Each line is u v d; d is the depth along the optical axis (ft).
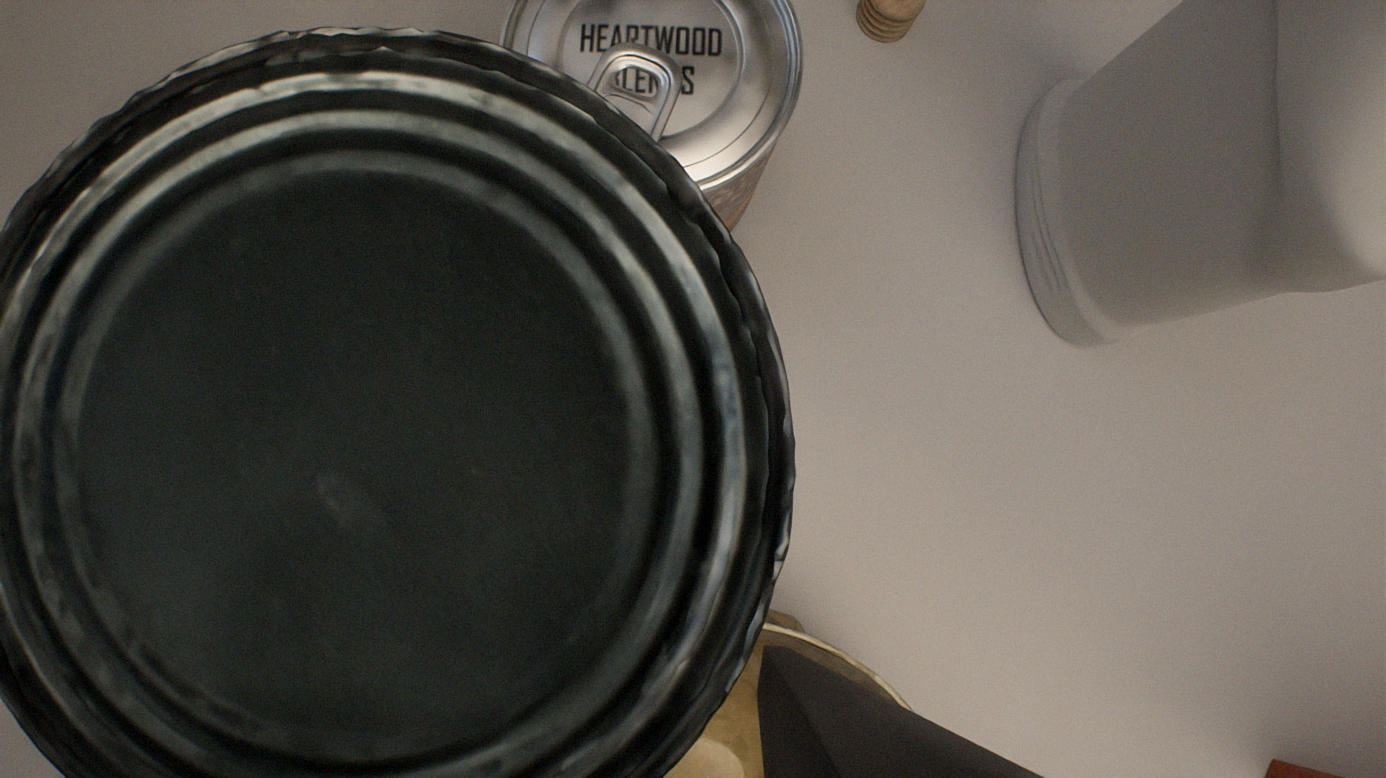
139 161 0.328
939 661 1.246
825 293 1.249
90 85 1.210
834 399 1.246
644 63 0.871
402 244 0.349
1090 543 1.258
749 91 0.877
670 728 0.343
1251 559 1.268
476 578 0.339
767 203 1.248
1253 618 1.267
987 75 1.265
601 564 0.349
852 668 0.979
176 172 0.330
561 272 0.361
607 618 0.345
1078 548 1.257
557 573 0.345
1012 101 1.265
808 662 0.364
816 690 0.332
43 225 0.314
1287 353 1.277
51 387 0.311
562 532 0.348
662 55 0.870
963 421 1.253
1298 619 1.270
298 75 0.344
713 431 0.364
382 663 0.327
